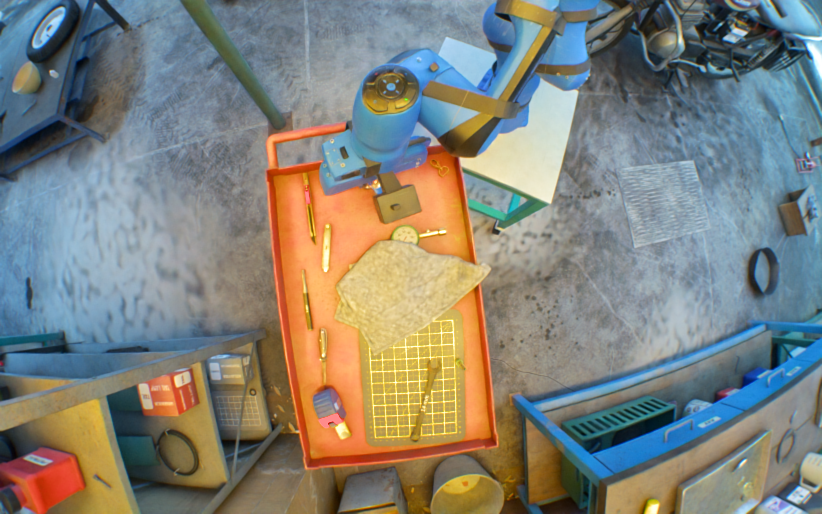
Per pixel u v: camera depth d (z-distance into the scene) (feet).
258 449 3.778
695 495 1.949
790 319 4.719
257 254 4.935
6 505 0.926
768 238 4.876
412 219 2.516
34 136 5.215
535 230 4.926
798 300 4.748
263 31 5.257
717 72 4.798
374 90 1.296
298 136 2.409
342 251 2.502
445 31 5.213
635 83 5.134
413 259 2.367
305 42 5.226
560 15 1.147
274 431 4.405
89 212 5.031
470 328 2.450
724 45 3.576
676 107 5.099
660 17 3.692
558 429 3.304
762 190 4.961
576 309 4.828
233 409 4.298
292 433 4.683
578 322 4.812
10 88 3.874
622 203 4.952
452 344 2.433
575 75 1.949
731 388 4.006
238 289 4.897
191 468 2.913
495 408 4.726
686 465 1.988
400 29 5.221
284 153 5.054
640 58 5.180
